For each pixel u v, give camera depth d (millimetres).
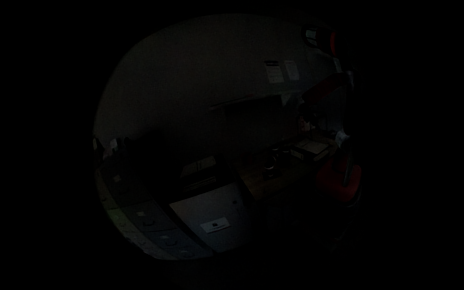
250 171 1023
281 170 917
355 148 363
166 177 855
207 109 1102
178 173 922
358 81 307
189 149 1154
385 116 663
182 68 882
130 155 445
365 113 1319
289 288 356
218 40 881
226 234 839
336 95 1681
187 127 1086
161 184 723
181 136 1090
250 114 1260
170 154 1096
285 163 921
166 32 602
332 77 404
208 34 814
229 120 1207
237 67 1057
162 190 702
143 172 540
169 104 956
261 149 1389
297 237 922
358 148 1745
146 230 573
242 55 1024
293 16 735
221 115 1165
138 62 629
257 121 1310
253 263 772
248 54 1037
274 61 1148
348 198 426
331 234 594
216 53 936
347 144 482
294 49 1160
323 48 277
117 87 597
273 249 881
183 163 1171
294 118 1466
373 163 1216
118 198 434
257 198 711
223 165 873
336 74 376
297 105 551
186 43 782
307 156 871
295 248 807
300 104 533
